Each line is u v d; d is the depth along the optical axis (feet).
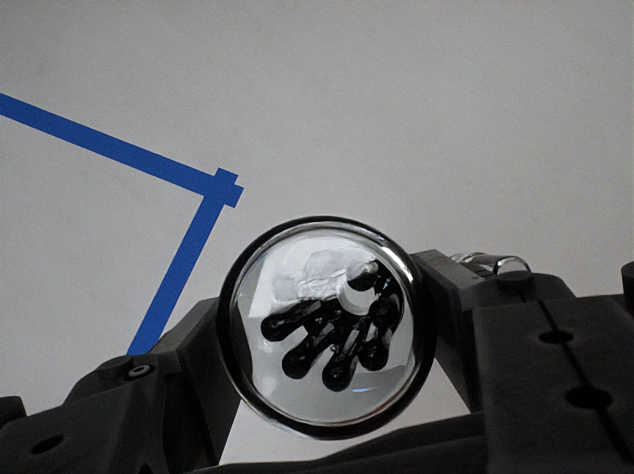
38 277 1.049
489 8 1.096
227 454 0.923
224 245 1.024
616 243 0.945
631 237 0.945
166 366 0.243
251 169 1.060
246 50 1.133
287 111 1.085
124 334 1.000
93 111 1.135
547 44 1.061
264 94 1.101
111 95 1.141
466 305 0.237
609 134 0.999
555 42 1.060
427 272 0.280
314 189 1.034
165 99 1.124
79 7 1.211
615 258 0.939
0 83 1.179
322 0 1.145
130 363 0.215
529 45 1.064
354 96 1.077
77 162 1.107
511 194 0.989
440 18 1.102
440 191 1.005
